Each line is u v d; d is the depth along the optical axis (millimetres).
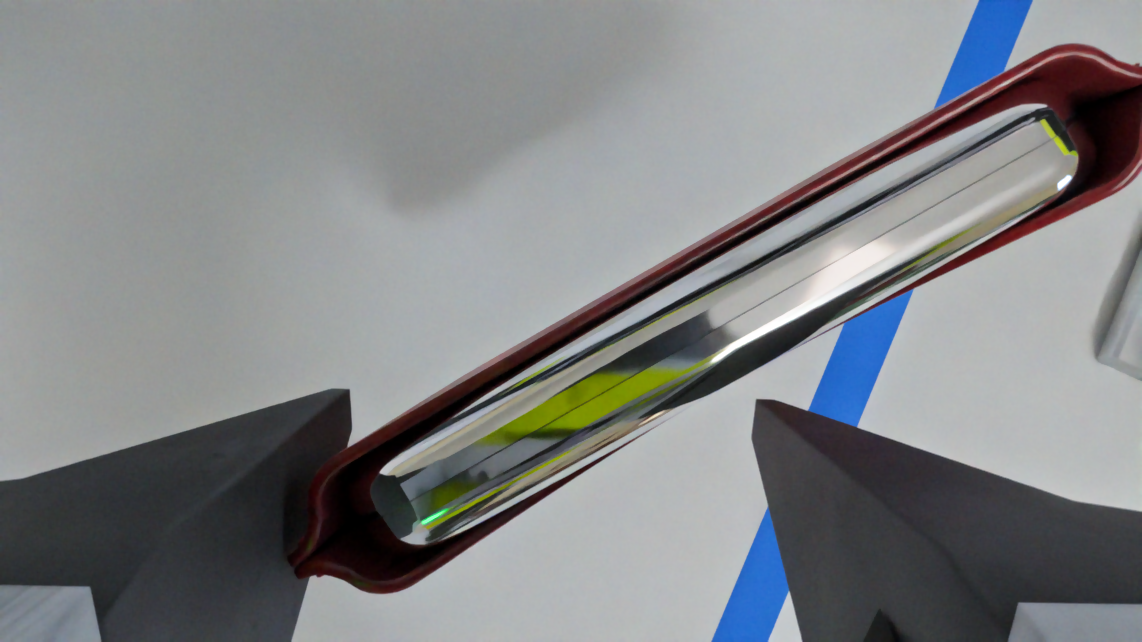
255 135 252
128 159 252
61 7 255
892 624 67
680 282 83
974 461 244
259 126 252
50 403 248
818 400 245
